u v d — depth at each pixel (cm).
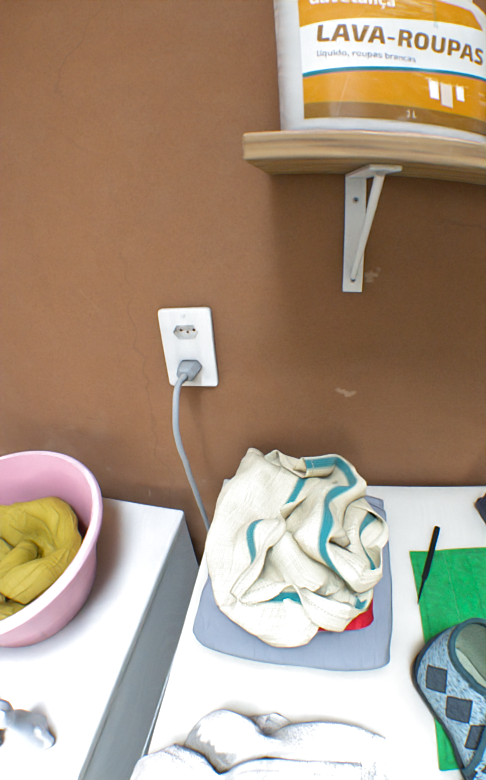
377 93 19.9
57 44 29.5
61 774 24.6
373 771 22.7
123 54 30.4
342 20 17.2
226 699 31.1
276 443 57.0
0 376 59.0
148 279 45.6
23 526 47.8
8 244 45.1
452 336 43.2
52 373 56.6
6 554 45.2
